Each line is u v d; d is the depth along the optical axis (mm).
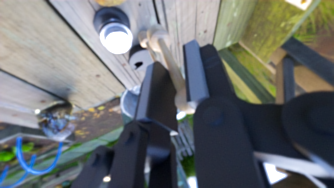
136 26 234
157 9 226
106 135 2756
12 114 286
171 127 62
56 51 216
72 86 287
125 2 197
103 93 346
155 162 55
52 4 179
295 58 270
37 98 277
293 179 206
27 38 187
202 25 290
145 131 50
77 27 199
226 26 321
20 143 1613
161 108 61
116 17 200
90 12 190
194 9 251
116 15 198
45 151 2034
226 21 307
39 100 283
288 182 204
